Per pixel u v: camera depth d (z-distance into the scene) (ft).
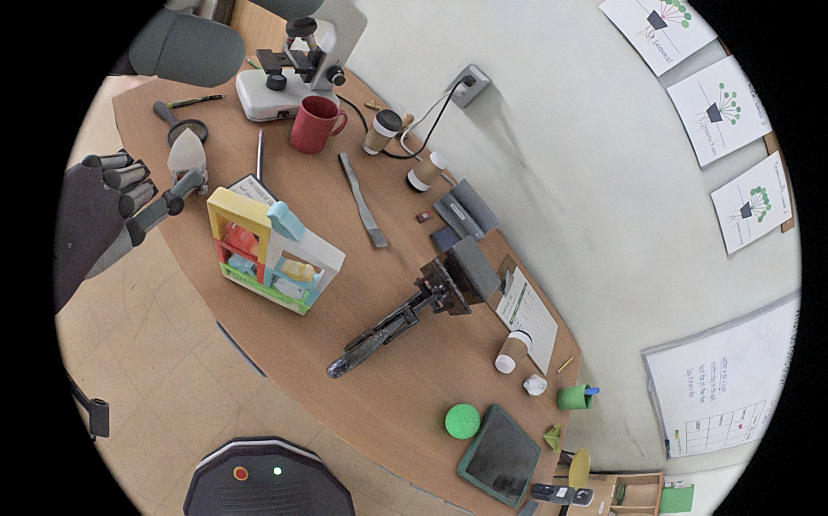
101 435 0.171
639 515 3.440
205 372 2.290
